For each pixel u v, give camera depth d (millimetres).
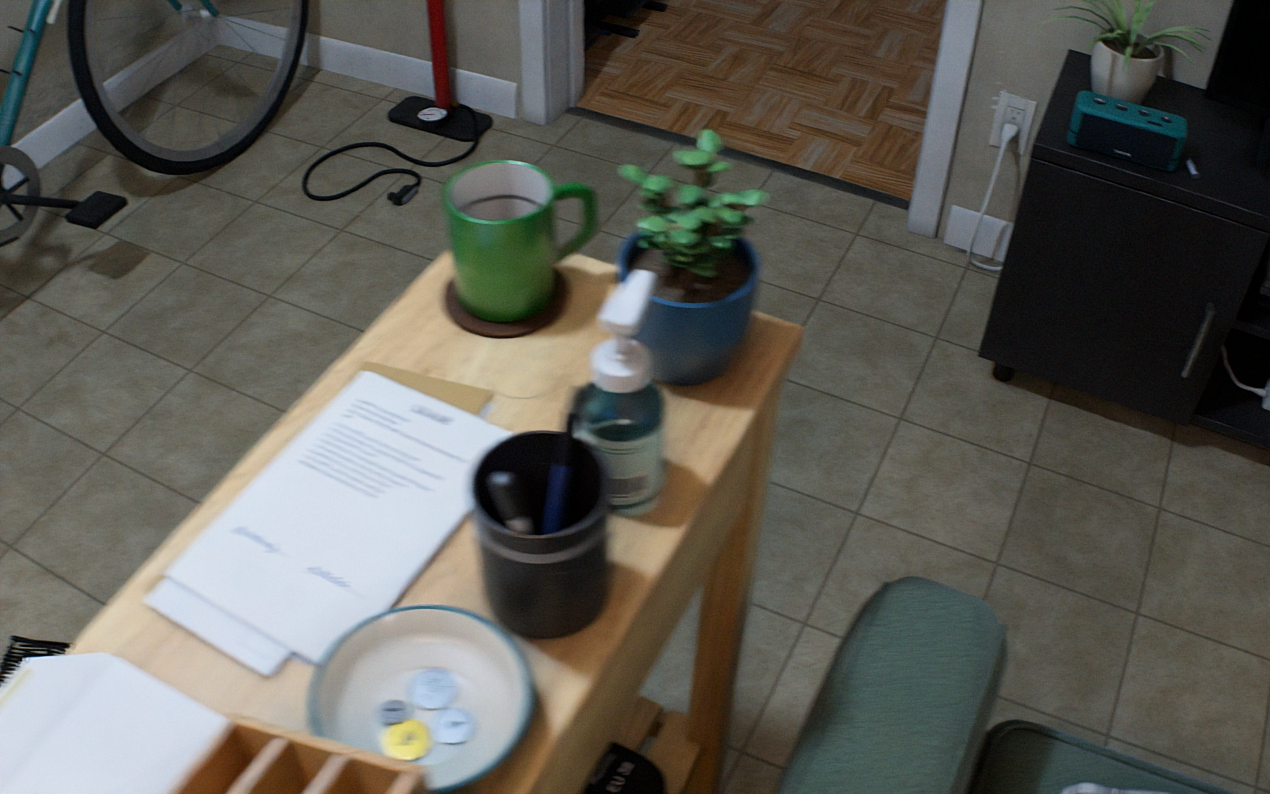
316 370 2023
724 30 2961
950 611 955
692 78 2773
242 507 759
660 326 806
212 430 1913
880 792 833
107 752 622
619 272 815
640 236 847
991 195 2213
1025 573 1722
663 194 793
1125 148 1631
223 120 2631
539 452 694
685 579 855
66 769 612
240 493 774
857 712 885
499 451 680
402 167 2482
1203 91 1821
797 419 1954
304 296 2168
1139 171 1629
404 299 923
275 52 2839
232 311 2135
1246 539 1764
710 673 1167
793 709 1555
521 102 2606
